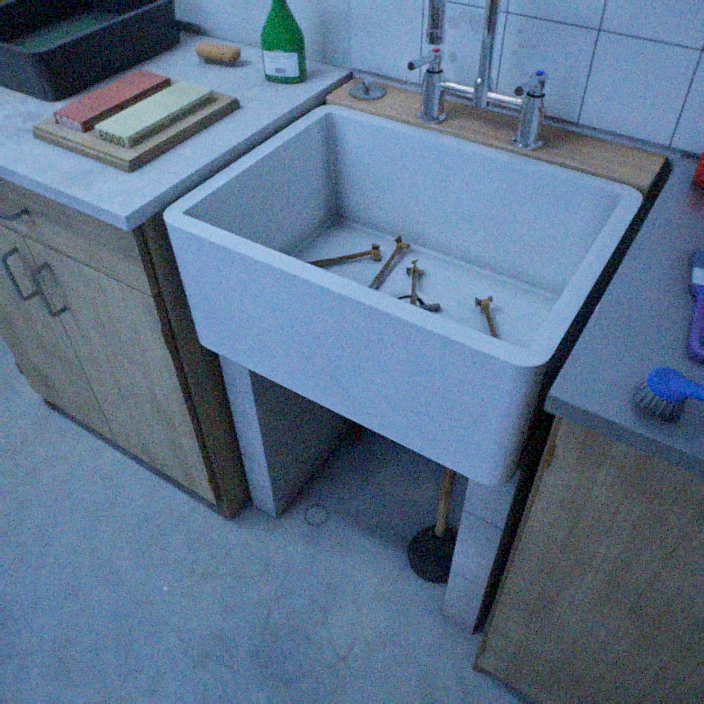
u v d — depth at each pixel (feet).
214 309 3.377
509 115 3.768
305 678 4.358
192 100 3.604
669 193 3.100
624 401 2.194
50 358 5.052
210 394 4.284
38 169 3.361
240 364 3.605
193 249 3.131
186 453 4.673
